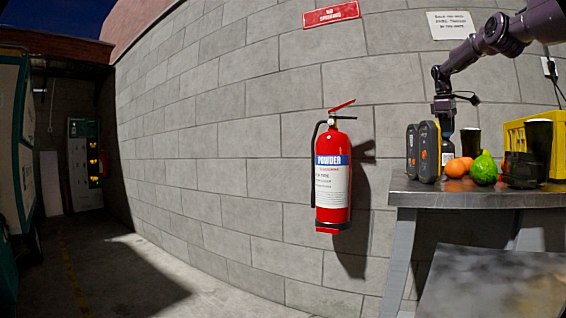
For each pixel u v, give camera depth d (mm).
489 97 577
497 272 186
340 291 943
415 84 735
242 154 1193
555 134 224
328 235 966
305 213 1021
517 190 244
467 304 155
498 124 567
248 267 1234
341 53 880
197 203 1432
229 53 1213
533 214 225
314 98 963
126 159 2126
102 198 2824
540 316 80
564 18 63
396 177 528
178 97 1496
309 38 950
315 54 943
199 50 1361
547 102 421
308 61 963
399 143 791
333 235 954
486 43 234
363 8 800
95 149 2734
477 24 549
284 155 1060
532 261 169
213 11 1287
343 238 930
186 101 1442
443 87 480
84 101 2786
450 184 372
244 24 1146
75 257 1298
